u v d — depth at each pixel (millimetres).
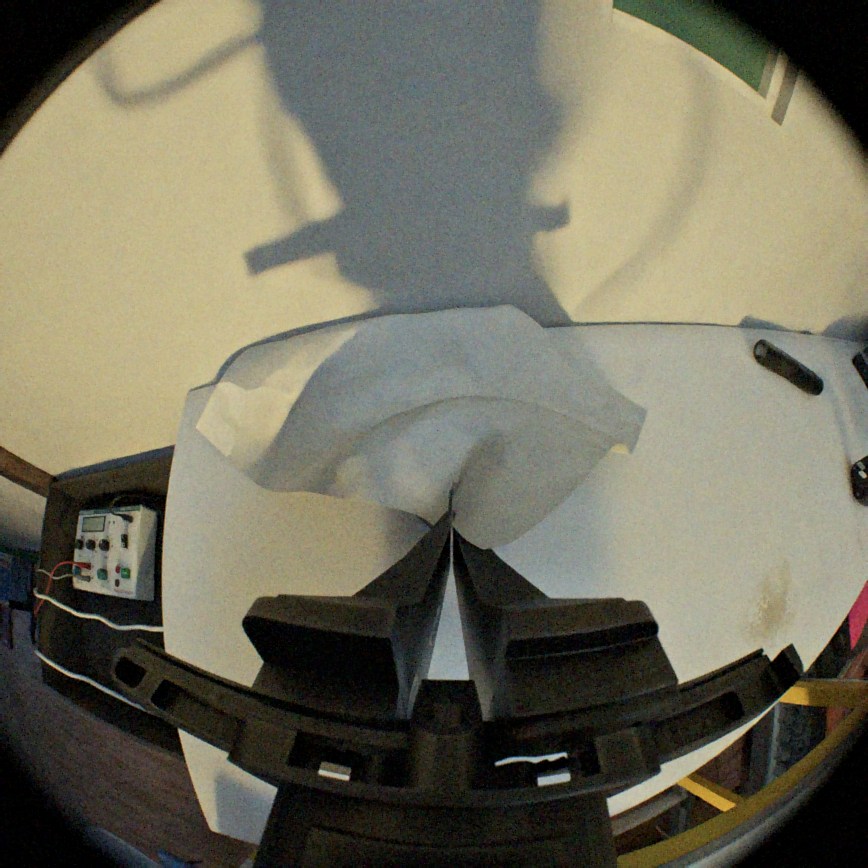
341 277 186
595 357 234
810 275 163
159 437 298
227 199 118
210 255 145
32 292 95
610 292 221
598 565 166
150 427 278
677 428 202
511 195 147
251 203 126
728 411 207
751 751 371
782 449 185
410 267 188
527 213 158
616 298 227
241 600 164
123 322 159
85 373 181
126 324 162
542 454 112
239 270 161
